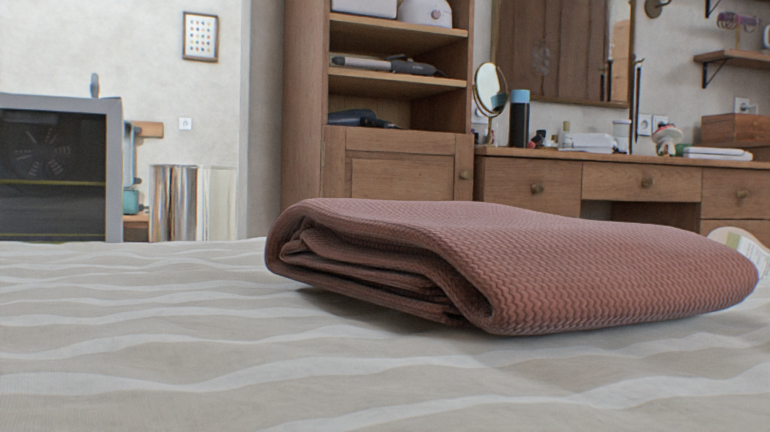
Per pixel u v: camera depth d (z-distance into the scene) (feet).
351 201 2.108
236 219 17.193
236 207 17.180
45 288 1.999
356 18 6.711
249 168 7.695
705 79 10.250
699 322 1.767
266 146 7.748
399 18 7.216
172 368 1.242
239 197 8.033
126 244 3.393
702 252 1.776
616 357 1.399
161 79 16.353
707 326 1.730
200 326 1.558
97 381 1.077
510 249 1.523
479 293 1.508
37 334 1.451
